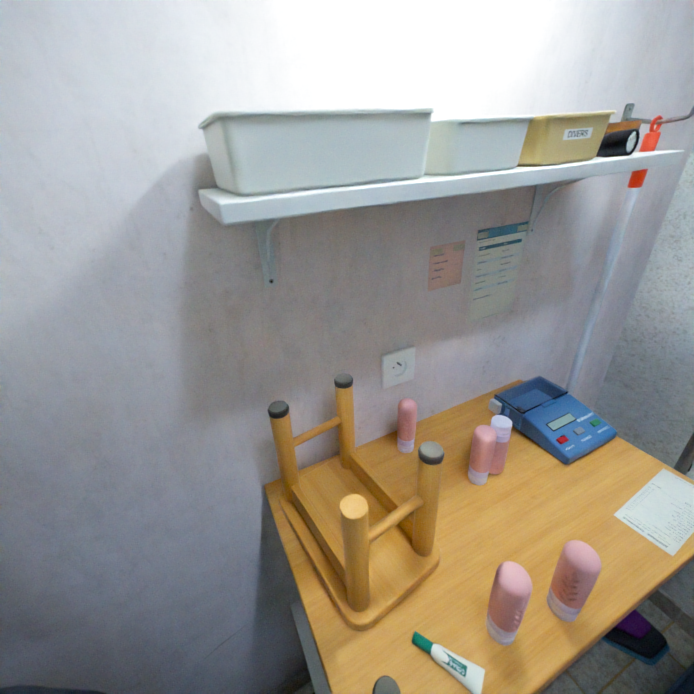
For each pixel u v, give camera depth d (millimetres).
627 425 1218
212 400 598
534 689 440
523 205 739
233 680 962
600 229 890
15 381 462
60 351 470
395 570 545
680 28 733
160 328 514
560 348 1036
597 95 708
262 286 558
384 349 727
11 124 371
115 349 498
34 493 530
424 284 705
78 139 396
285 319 599
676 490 668
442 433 827
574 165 491
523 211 746
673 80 786
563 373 1104
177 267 492
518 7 563
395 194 386
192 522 684
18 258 414
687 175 938
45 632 636
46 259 425
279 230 534
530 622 497
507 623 449
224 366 583
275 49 443
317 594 540
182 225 474
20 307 433
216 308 539
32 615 611
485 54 569
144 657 773
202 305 528
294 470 629
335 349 671
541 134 470
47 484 533
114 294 471
